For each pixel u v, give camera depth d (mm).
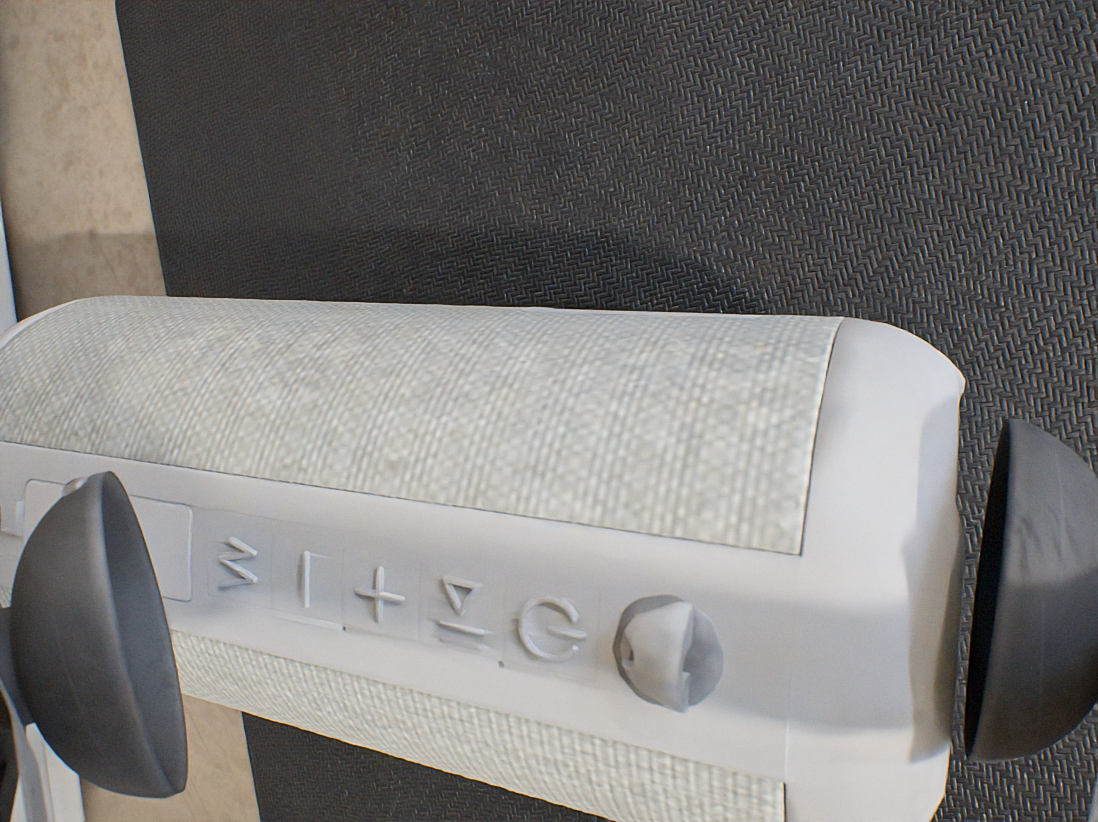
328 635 115
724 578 92
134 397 136
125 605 116
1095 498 86
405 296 201
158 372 138
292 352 132
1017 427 92
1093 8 141
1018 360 149
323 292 211
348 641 114
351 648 114
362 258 206
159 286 236
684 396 104
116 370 142
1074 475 87
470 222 193
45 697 85
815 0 159
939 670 88
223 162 222
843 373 100
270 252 217
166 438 129
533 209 186
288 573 117
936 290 154
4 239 257
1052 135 145
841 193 159
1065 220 145
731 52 166
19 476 140
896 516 90
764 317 120
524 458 106
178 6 225
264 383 128
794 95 162
